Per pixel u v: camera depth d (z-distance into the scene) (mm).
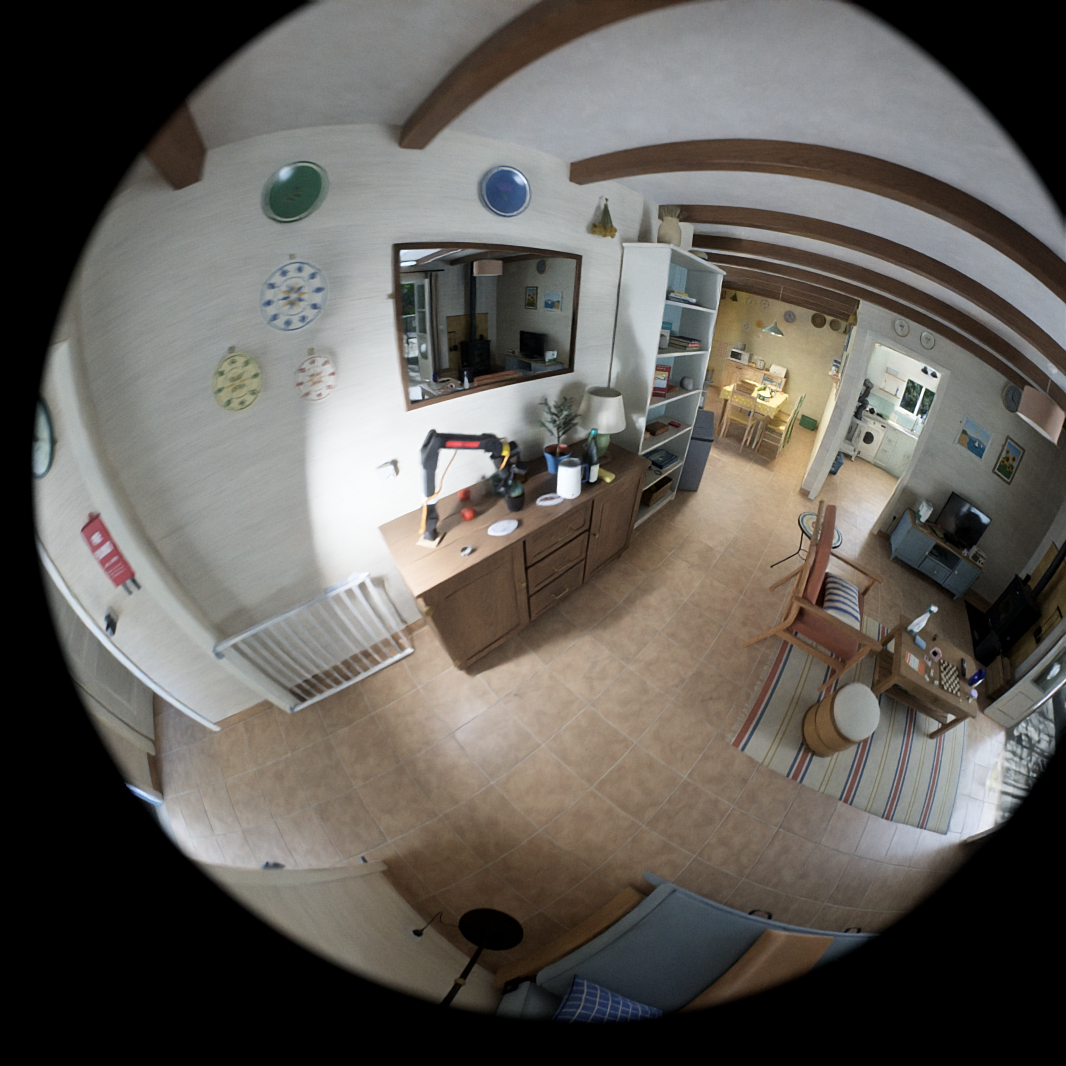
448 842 643
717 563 2331
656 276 1483
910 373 3578
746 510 2956
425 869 475
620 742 1209
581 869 609
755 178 822
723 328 6227
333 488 1004
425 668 1441
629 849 702
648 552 2411
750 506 3020
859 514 2996
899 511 2373
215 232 265
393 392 1057
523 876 553
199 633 495
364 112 335
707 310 1953
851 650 1162
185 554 500
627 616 1903
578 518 1574
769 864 472
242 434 641
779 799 801
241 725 661
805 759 961
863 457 4511
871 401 4415
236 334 504
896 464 3985
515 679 1482
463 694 1357
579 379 1805
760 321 5552
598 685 1492
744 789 906
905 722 884
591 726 1284
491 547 1199
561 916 364
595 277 1517
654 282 1507
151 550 339
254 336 560
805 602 1308
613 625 1841
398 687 1301
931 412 1831
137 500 289
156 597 323
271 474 776
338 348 819
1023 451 890
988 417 1251
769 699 1345
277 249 481
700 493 3161
